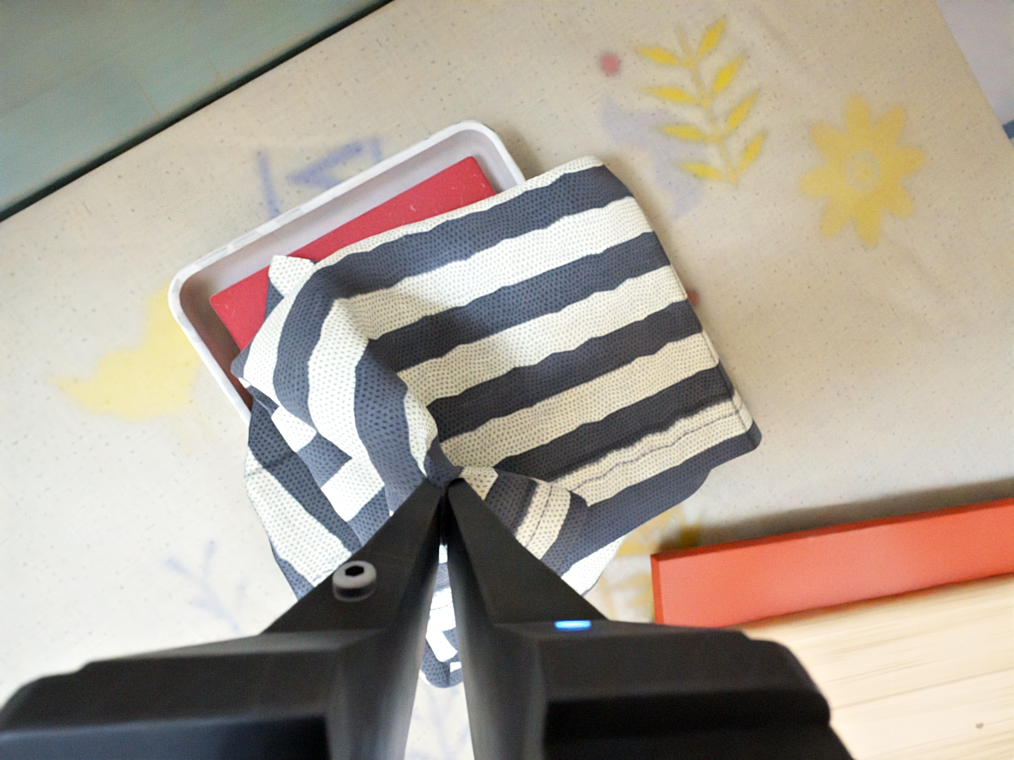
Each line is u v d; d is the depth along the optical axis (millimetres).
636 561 200
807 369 213
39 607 164
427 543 93
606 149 197
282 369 131
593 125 196
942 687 195
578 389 172
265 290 165
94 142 170
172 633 171
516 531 129
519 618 69
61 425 165
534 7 192
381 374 124
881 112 218
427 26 185
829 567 195
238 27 178
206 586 173
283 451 159
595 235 166
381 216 171
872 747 189
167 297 170
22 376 163
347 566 75
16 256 163
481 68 188
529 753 51
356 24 182
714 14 204
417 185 174
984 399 228
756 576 190
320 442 155
